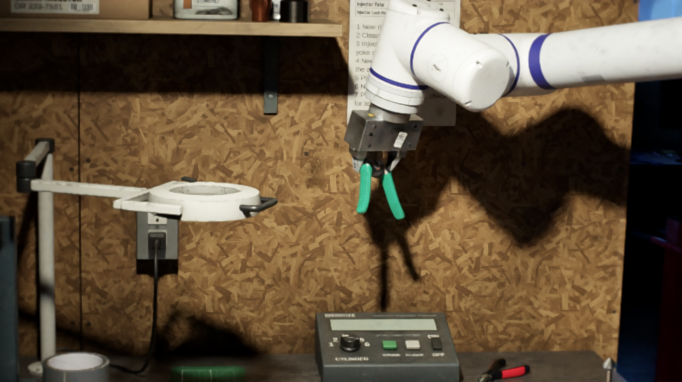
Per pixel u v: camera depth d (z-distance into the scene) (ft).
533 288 7.931
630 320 19.927
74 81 7.387
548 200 7.845
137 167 7.513
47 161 7.113
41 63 7.347
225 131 7.538
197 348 7.744
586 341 8.034
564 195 7.852
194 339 7.732
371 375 7.198
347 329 7.504
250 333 7.767
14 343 6.816
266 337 7.783
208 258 7.657
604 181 7.867
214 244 7.646
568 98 7.749
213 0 6.881
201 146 7.536
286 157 7.607
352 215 7.716
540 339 7.995
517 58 6.402
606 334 8.042
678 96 21.466
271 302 7.749
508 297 7.922
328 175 7.656
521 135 7.754
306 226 7.694
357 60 7.547
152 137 7.493
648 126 22.218
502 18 7.617
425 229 7.784
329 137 7.617
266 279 7.721
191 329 7.719
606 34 6.053
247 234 7.660
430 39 6.341
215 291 7.696
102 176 7.498
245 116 7.537
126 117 7.455
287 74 7.523
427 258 7.817
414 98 6.622
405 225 7.765
